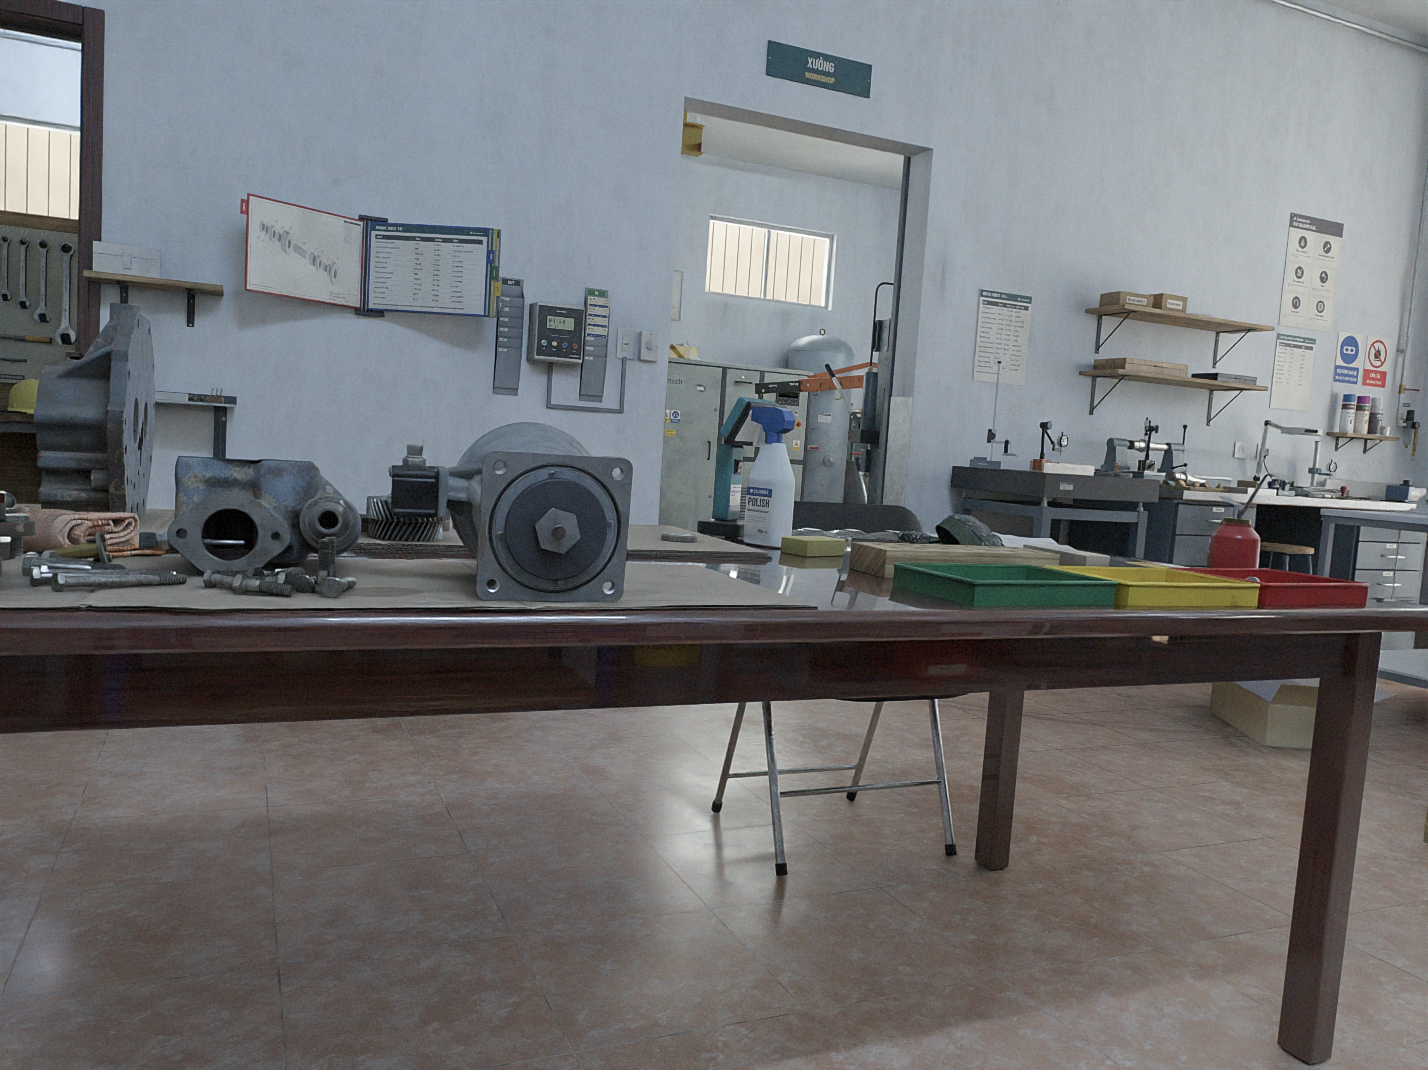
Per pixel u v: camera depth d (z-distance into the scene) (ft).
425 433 13.138
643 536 5.961
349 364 12.698
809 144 29.120
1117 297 16.574
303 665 3.395
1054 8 16.237
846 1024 5.716
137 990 5.587
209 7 11.726
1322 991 5.562
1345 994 6.428
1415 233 20.068
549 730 10.984
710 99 14.171
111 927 6.240
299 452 12.577
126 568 3.716
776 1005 5.863
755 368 28.600
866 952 6.558
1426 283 20.343
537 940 6.429
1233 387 17.580
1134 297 16.623
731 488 6.792
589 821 8.470
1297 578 5.656
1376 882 8.287
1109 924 7.196
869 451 18.326
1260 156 18.269
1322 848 5.551
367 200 12.588
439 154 12.860
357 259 12.517
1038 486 14.384
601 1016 5.634
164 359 11.909
